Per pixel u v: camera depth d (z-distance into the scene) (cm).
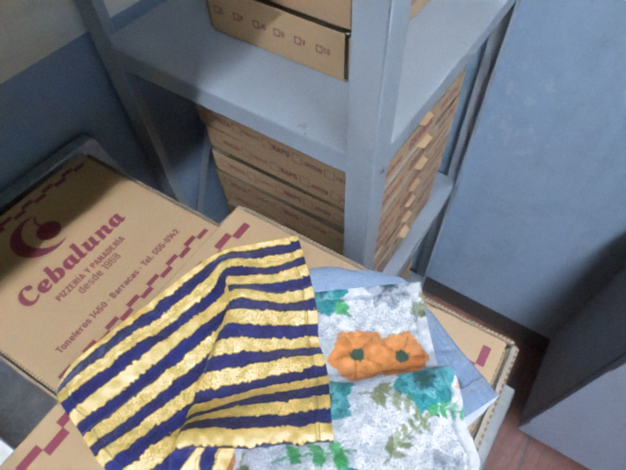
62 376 44.1
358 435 33.2
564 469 136.2
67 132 62.4
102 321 47.4
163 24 59.7
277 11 51.8
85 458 35.7
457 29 62.5
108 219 54.4
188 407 37.5
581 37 77.2
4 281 49.2
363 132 44.0
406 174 76.0
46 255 51.3
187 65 55.2
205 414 33.8
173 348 39.9
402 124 51.4
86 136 62.0
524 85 89.0
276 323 40.4
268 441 31.2
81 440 36.4
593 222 104.7
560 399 105.8
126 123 70.5
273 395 35.2
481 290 148.1
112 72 60.1
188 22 60.2
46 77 56.2
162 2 65.9
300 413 33.5
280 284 43.6
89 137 62.0
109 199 56.0
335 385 36.7
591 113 86.1
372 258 66.3
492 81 87.1
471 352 42.3
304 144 50.8
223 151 82.8
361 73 38.8
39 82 55.8
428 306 44.6
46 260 50.9
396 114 52.3
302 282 43.7
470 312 161.4
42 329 46.5
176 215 55.2
